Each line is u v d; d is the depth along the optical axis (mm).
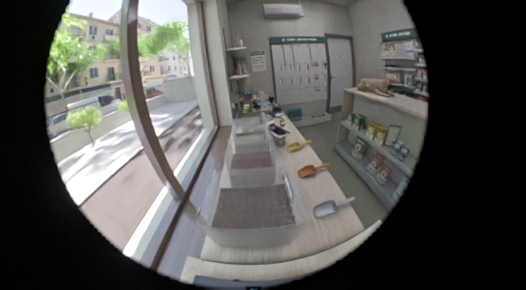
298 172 519
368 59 1771
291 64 2294
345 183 840
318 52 2280
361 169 817
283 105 2657
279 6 1994
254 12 2246
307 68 2279
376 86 794
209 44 1258
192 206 451
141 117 365
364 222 307
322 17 2087
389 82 602
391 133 535
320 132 2041
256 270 95
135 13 308
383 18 961
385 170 481
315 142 1795
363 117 983
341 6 1908
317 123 2407
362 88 999
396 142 494
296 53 2344
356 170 902
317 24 2152
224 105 1401
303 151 675
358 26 1778
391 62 1096
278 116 1316
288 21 2223
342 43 2229
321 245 139
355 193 651
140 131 370
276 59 2417
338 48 2278
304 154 645
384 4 771
